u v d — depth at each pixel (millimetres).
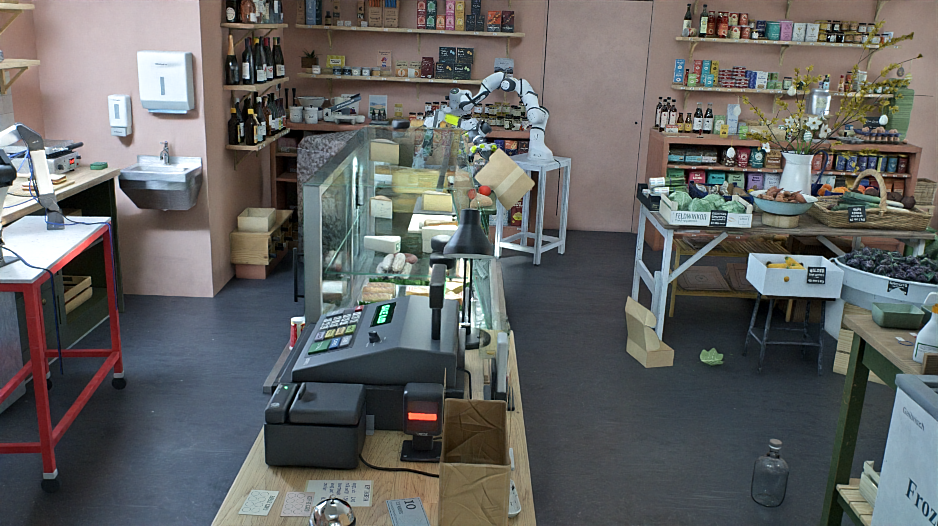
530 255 6810
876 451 3814
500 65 7170
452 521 1298
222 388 4193
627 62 7258
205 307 5327
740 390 4405
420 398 1754
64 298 4394
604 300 5765
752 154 7035
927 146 7423
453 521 1299
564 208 6715
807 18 7137
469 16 6976
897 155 7071
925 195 7245
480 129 4607
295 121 6884
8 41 4786
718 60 7242
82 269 5070
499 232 6616
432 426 1769
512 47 7234
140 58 4973
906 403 2348
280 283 5858
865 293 4491
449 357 1878
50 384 4085
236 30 5816
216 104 5428
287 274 6066
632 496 3371
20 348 3901
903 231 4770
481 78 7310
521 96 6438
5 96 4762
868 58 7205
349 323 2119
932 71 7245
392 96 7362
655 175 7112
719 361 4762
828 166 6946
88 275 5080
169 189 4998
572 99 7350
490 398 2058
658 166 7013
